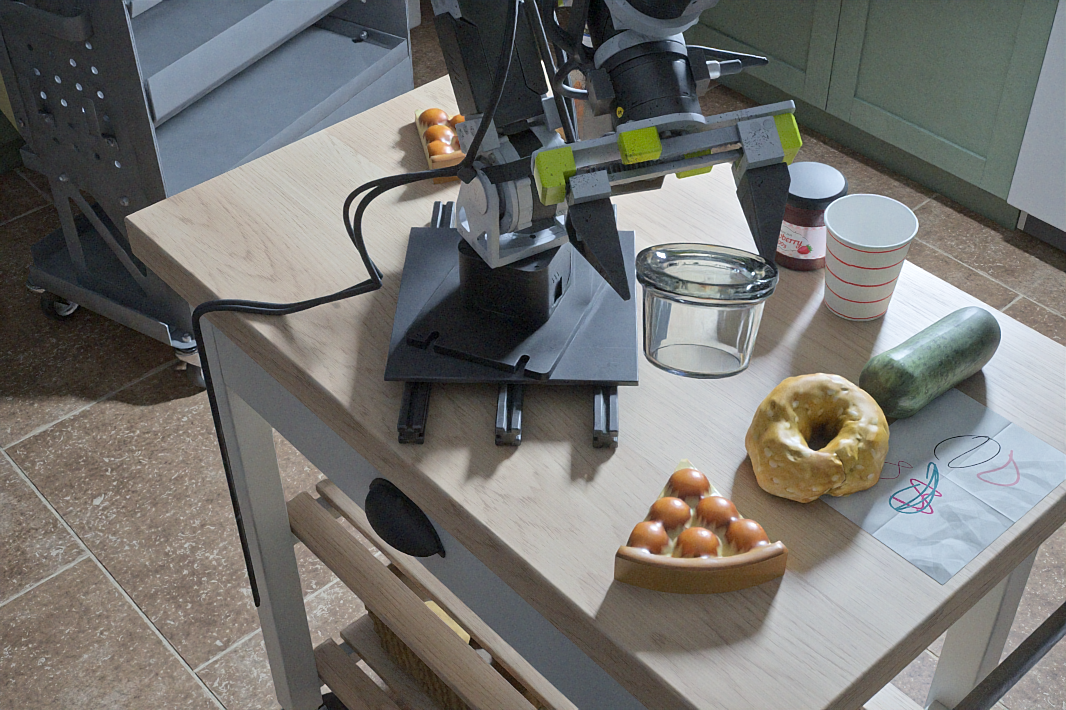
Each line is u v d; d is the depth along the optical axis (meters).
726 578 0.977
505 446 1.090
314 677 1.763
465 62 1.037
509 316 1.147
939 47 2.650
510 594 1.096
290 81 2.547
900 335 1.187
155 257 1.309
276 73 2.569
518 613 1.101
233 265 1.270
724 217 1.319
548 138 1.069
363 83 2.522
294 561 1.617
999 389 1.134
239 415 1.433
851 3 2.753
